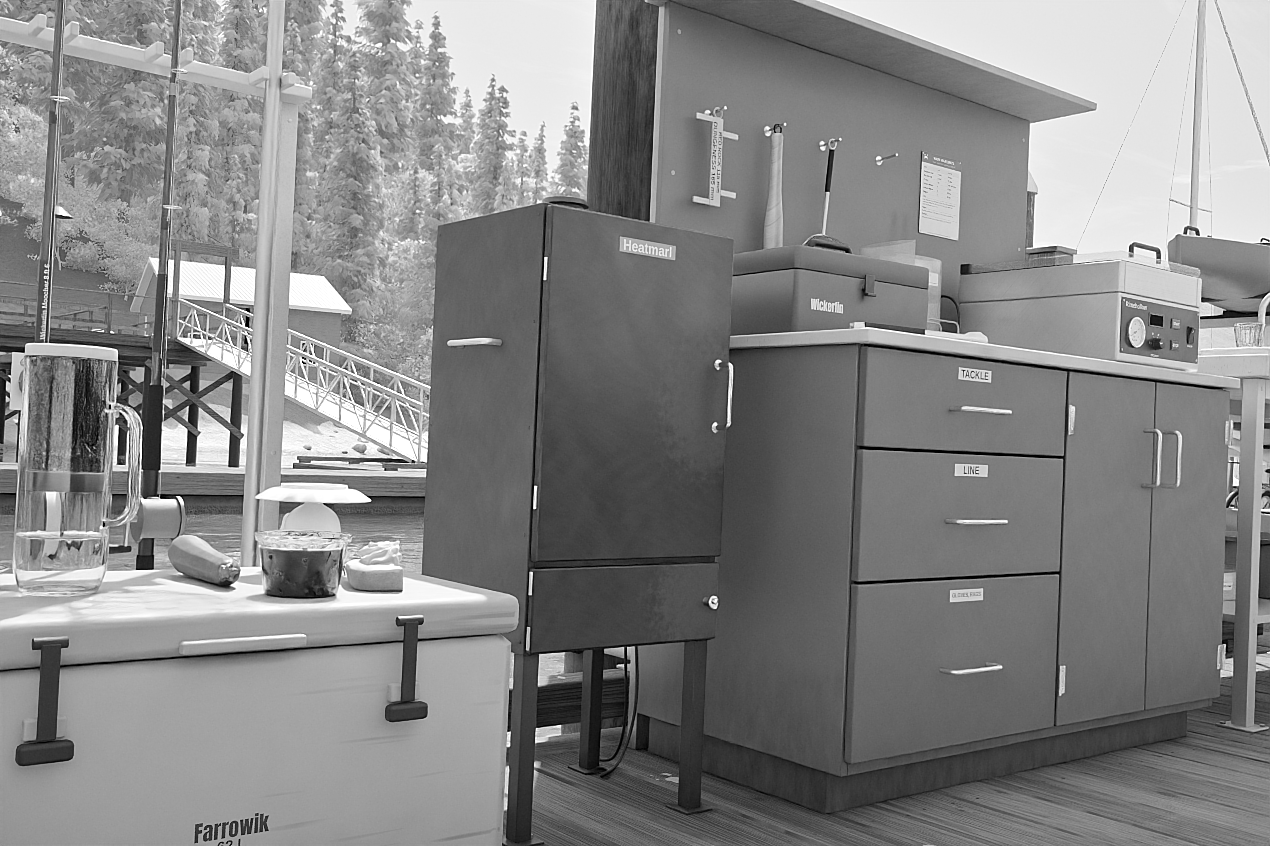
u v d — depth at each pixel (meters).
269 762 1.403
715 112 2.677
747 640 2.359
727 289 2.201
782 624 2.289
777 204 2.767
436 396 2.218
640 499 2.084
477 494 2.095
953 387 2.314
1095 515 2.616
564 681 2.630
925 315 2.556
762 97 2.802
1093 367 2.577
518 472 2.000
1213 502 2.925
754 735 2.333
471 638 1.577
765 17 2.710
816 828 2.131
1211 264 5.166
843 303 2.414
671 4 2.633
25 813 1.247
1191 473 2.860
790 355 2.304
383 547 1.651
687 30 2.662
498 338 2.065
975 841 2.101
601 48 3.179
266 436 2.124
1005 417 2.415
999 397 2.402
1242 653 3.119
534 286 1.988
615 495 2.051
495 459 2.056
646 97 3.099
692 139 2.675
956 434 2.321
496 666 1.588
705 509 2.175
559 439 1.980
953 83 3.130
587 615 2.024
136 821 1.314
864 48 2.889
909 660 2.245
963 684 2.344
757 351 2.373
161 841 1.330
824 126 2.929
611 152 3.128
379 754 1.488
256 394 2.019
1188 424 2.849
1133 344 2.775
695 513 2.161
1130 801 2.404
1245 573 3.122
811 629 2.232
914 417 2.245
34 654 1.250
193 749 1.350
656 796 2.283
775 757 2.316
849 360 2.190
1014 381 2.432
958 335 2.423
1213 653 2.934
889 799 2.323
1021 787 2.459
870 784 2.289
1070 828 2.200
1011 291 2.970
